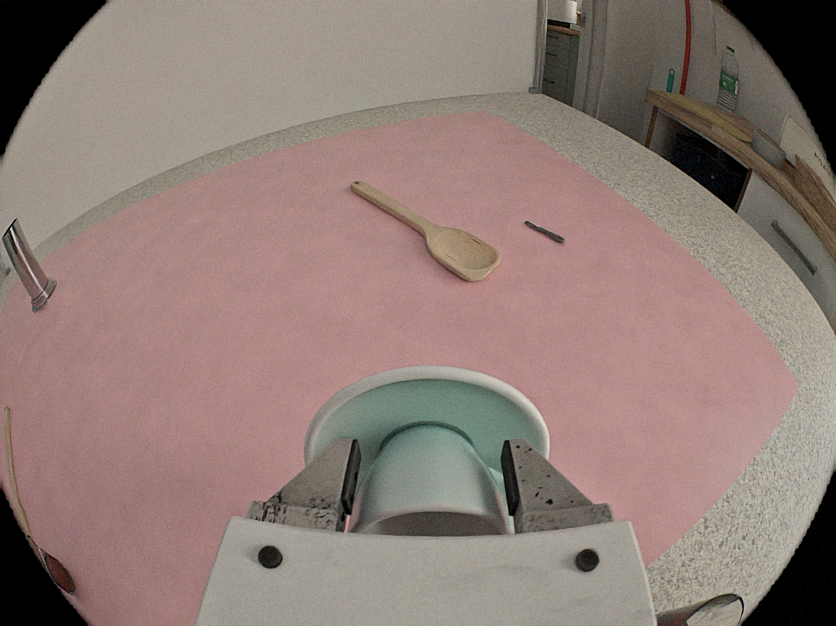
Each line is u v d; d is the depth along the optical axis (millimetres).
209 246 470
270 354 340
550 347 330
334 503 110
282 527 81
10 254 325
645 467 245
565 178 545
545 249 423
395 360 330
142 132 621
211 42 552
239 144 750
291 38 625
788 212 453
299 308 378
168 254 469
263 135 770
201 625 53
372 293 387
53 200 577
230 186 593
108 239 534
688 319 341
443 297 378
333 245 446
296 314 373
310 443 153
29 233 573
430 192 519
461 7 684
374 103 821
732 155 576
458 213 479
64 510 211
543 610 60
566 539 75
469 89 871
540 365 318
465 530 152
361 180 556
